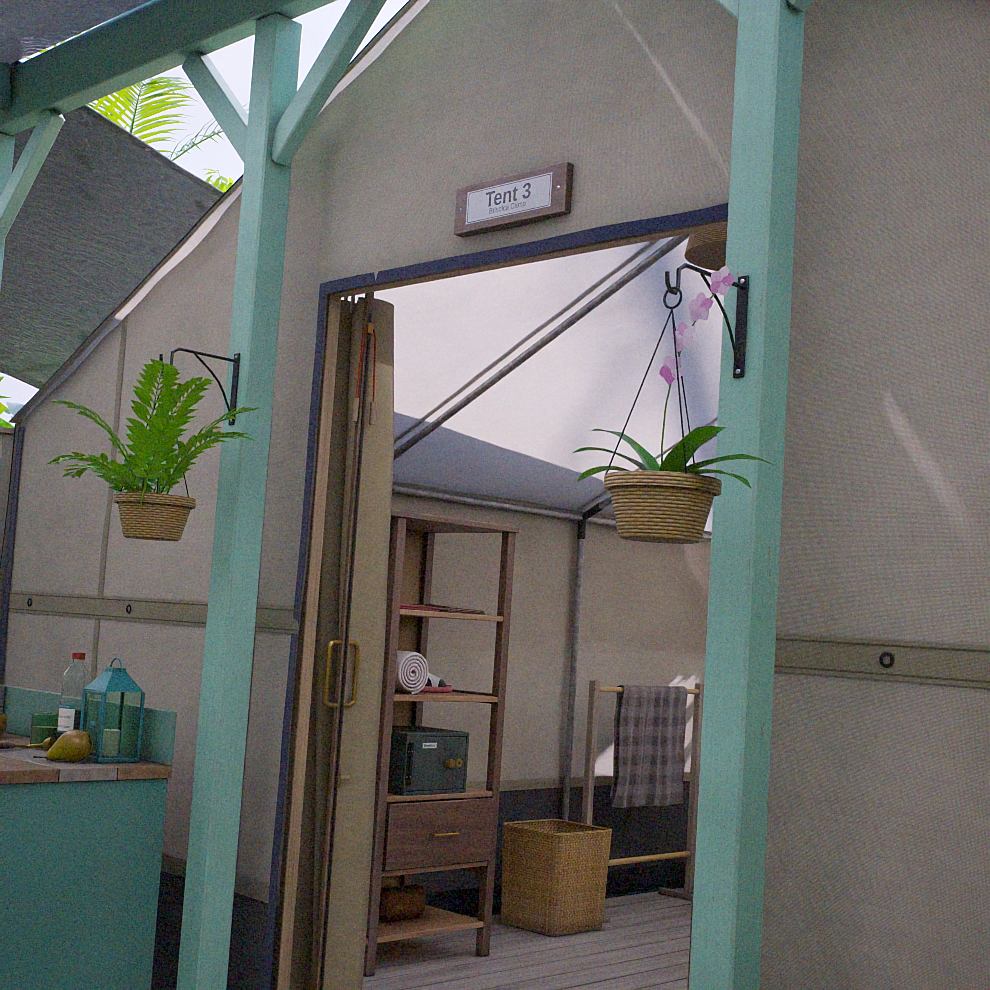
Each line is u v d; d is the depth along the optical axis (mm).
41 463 4518
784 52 2486
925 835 2308
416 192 3384
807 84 2636
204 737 3428
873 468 2457
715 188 2766
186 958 3381
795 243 2605
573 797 6581
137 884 3347
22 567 4535
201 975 3349
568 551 6593
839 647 2468
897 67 2516
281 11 3556
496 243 3186
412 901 5298
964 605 2310
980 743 2263
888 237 2491
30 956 3150
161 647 3942
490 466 5928
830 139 2585
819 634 2499
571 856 5836
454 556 6049
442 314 4718
